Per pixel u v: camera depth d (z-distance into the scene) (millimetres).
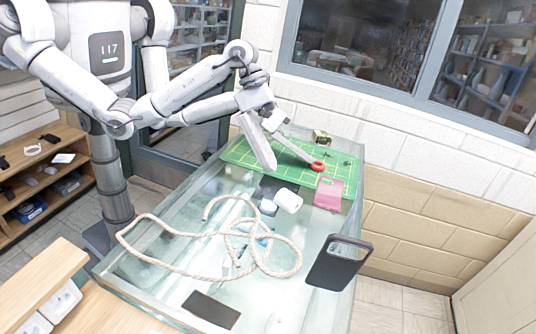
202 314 605
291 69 1194
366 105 1070
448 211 1164
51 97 701
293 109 1196
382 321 1290
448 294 1435
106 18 631
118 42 704
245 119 590
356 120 1120
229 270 708
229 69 573
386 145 1126
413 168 1130
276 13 996
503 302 957
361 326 1260
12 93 1311
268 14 1008
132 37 785
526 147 948
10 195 1276
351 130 1151
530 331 734
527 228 982
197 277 474
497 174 985
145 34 826
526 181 938
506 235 1098
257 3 1000
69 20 570
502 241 1123
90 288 454
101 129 864
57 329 365
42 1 474
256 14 1023
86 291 446
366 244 402
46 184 1467
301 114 1195
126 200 1091
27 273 321
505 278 1012
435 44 916
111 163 953
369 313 1336
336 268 448
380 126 1096
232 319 605
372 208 1313
